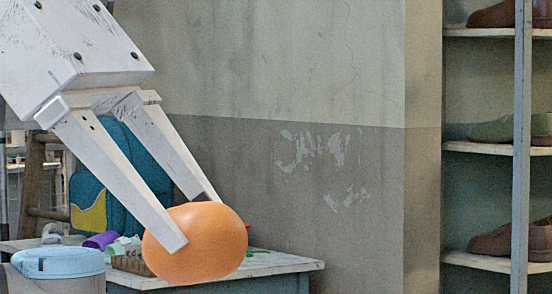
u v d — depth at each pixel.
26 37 0.758
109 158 0.758
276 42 3.622
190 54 3.973
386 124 3.300
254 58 3.712
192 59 3.967
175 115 4.077
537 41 3.664
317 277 3.596
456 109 3.510
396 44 3.235
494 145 3.333
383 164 3.326
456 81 3.495
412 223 3.312
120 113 0.845
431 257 3.369
